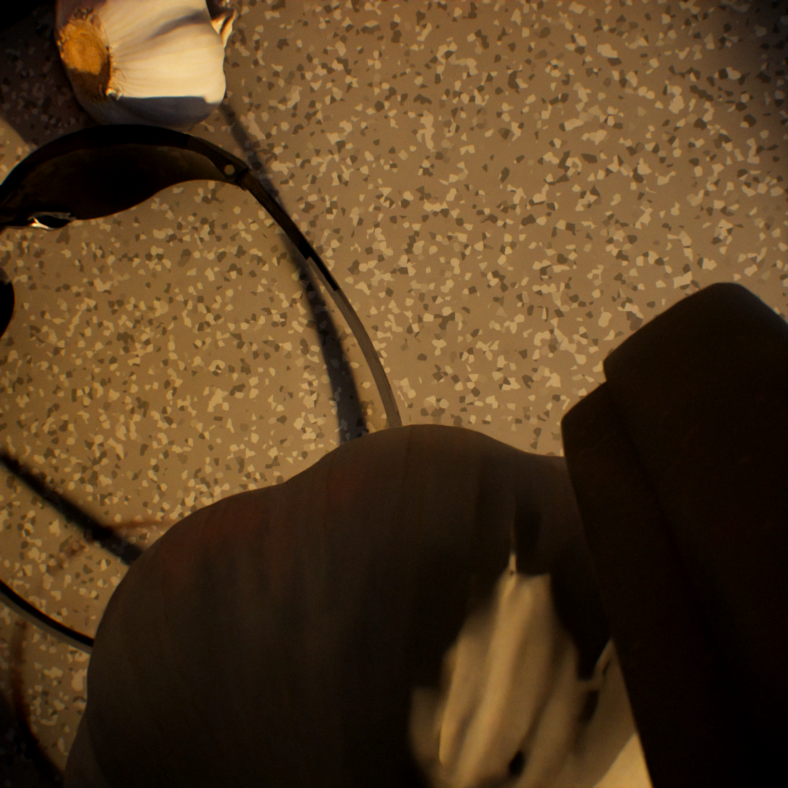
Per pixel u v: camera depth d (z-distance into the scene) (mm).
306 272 272
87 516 286
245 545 55
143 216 282
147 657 52
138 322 282
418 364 266
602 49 256
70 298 287
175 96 245
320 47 271
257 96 275
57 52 287
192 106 250
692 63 251
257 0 275
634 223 254
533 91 259
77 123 286
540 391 259
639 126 254
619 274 255
